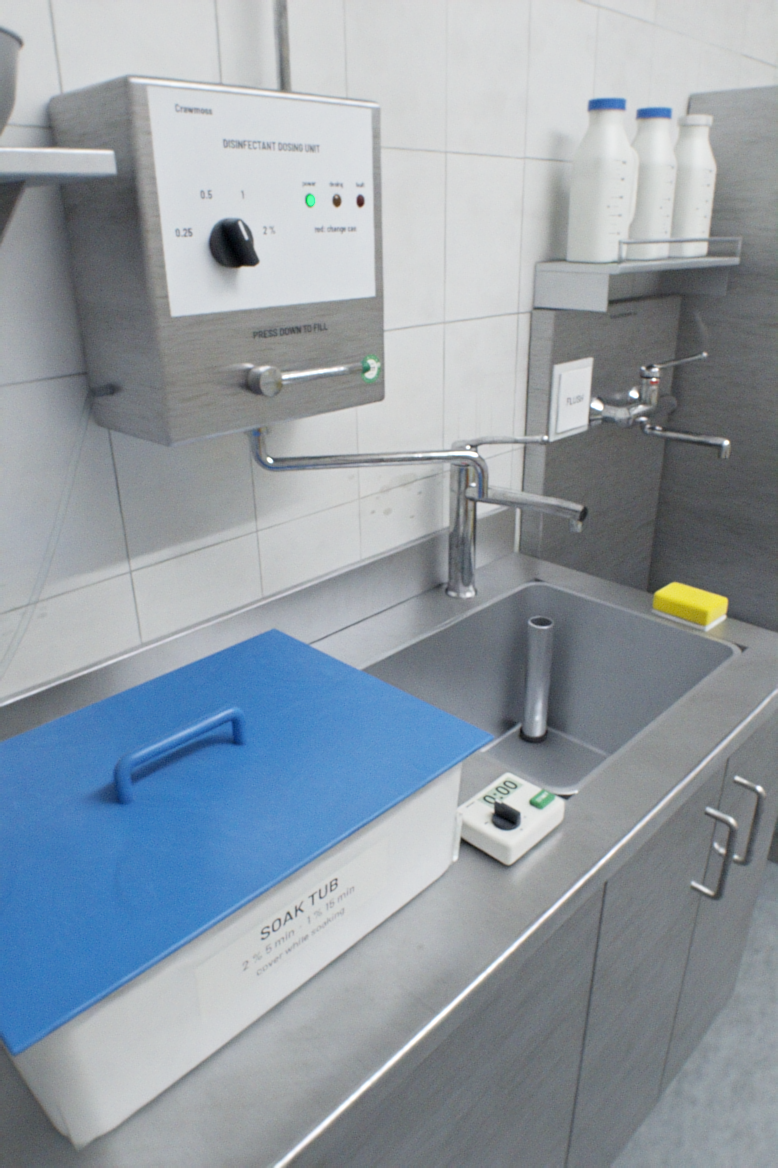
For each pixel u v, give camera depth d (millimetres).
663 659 1351
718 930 1319
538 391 1513
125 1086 577
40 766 738
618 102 1295
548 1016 872
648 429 1634
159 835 652
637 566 1965
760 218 1628
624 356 1653
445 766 732
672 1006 1248
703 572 1959
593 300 1387
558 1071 950
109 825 664
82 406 931
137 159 731
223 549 1133
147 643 1076
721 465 1847
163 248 773
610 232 1361
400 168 1165
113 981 524
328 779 717
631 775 966
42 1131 585
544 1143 994
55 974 529
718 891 1090
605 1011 1011
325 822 665
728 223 1674
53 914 576
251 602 1188
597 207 1343
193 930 563
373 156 919
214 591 1142
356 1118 627
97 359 889
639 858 934
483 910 780
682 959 1207
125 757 680
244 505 1137
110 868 619
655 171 1419
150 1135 583
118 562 1021
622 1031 1091
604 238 1362
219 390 862
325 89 1039
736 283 1701
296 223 871
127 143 729
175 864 622
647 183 1430
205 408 856
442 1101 741
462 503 1362
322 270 913
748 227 1649
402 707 822
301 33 991
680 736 1037
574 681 1496
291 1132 585
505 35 1238
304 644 948
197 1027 615
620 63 1461
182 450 1042
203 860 626
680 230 1568
